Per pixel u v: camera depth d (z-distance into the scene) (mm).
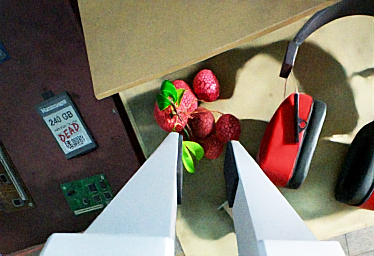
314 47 279
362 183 251
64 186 472
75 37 402
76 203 482
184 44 134
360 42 277
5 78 421
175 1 142
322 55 281
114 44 143
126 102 297
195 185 327
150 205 71
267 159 244
